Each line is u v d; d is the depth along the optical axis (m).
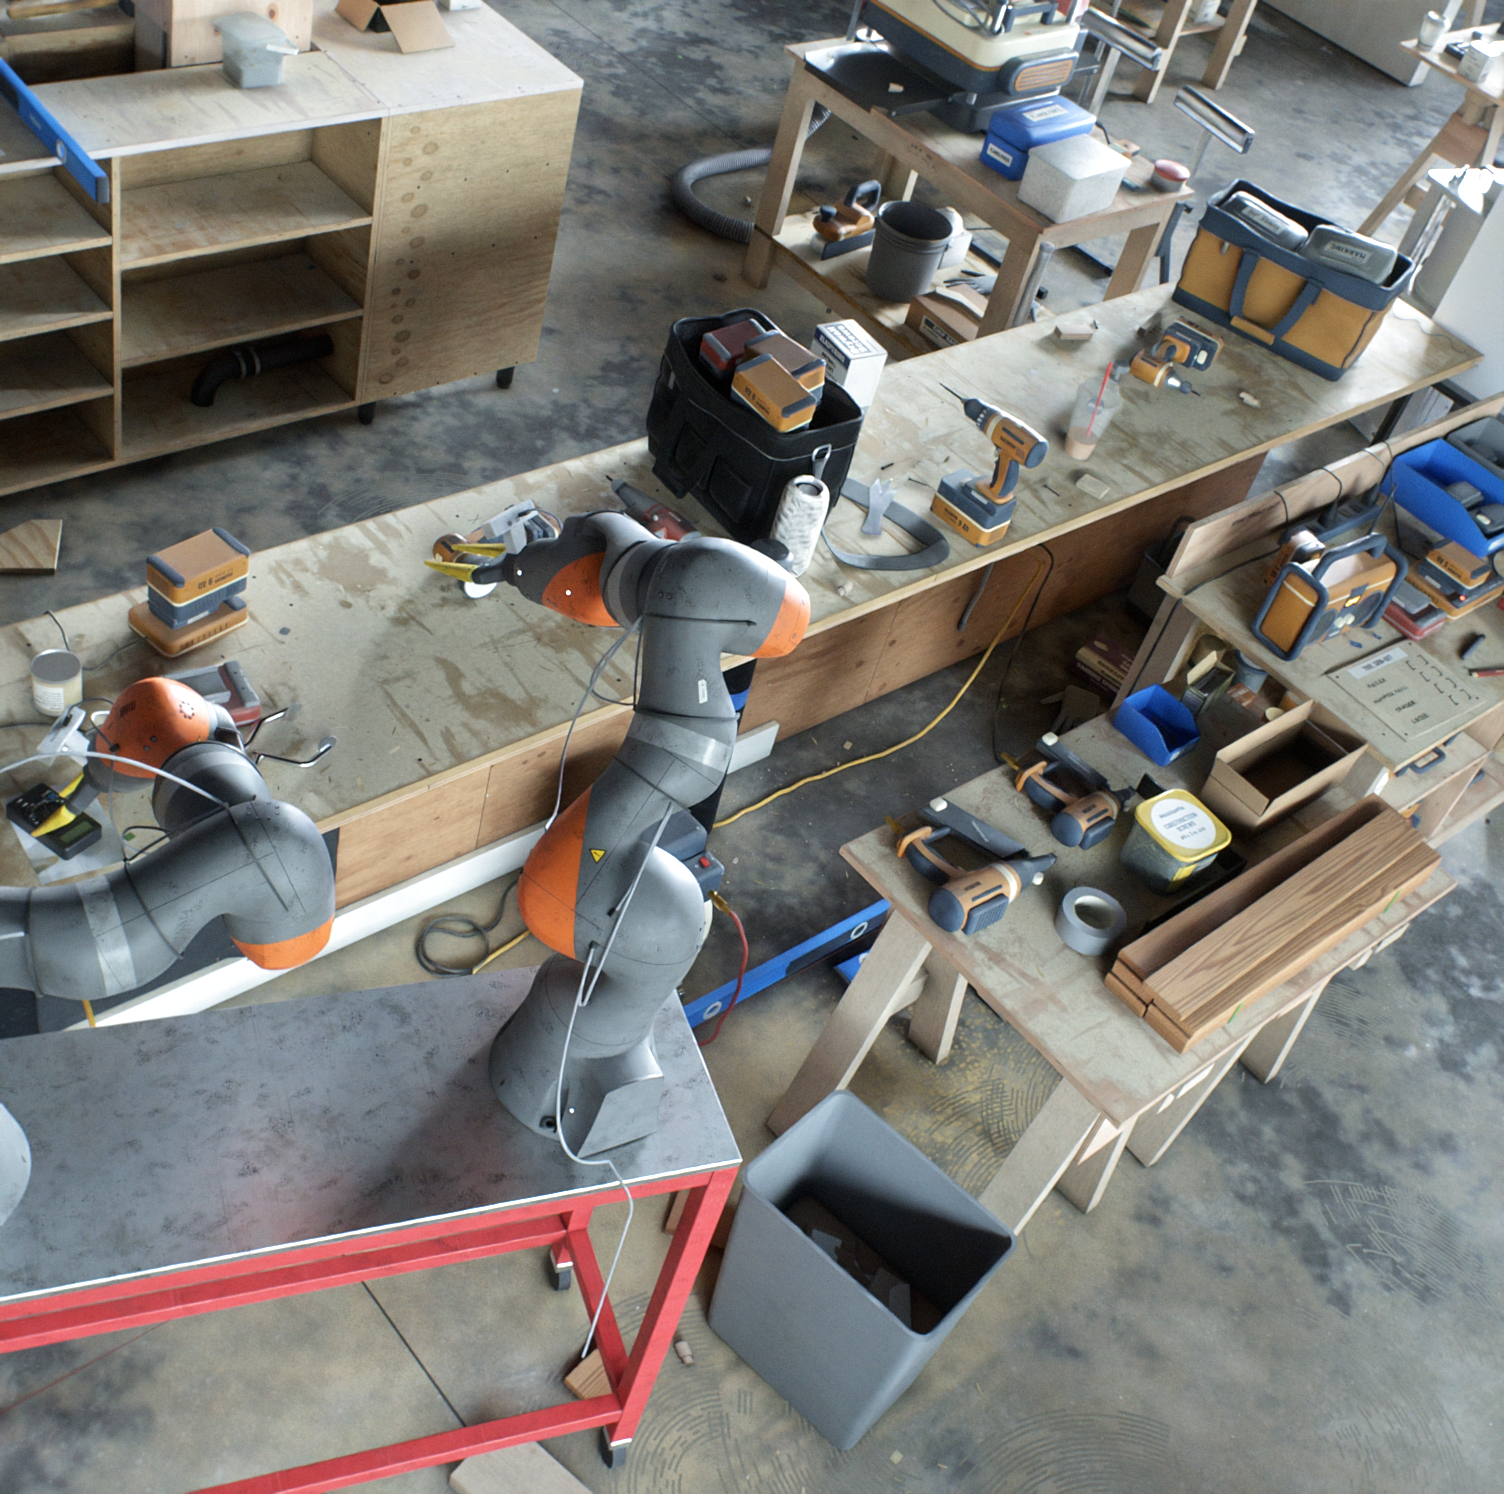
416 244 4.808
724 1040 3.898
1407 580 4.235
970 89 5.445
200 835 2.122
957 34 5.400
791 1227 3.043
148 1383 3.107
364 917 3.827
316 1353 3.209
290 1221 2.345
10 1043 2.439
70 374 4.470
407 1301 3.316
